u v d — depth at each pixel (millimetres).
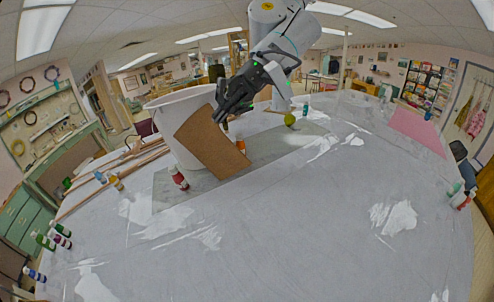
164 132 342
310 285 162
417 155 386
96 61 1649
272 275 190
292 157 475
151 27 1566
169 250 228
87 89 2016
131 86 4800
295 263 204
